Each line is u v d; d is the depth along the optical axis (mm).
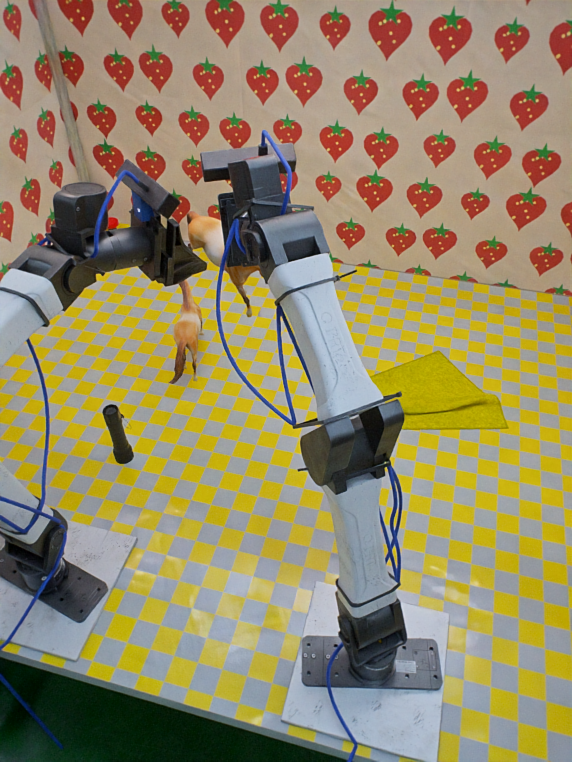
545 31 1180
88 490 1148
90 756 1584
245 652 937
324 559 1045
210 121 1479
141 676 914
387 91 1328
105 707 1666
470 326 1470
